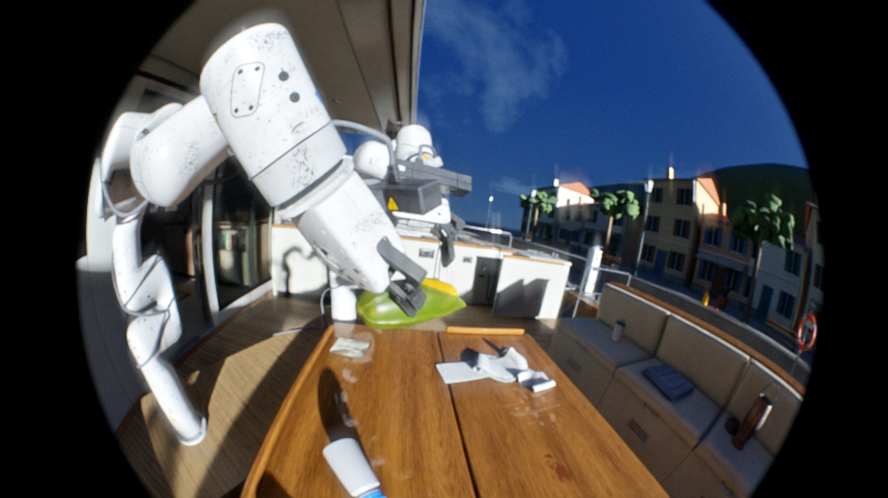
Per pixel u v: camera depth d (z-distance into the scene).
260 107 0.079
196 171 0.087
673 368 0.978
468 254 3.038
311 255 2.302
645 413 0.802
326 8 0.437
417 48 0.941
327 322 0.958
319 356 0.541
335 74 1.098
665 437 0.608
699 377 0.742
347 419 0.369
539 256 2.984
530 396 0.509
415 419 0.407
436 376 0.556
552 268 2.775
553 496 0.235
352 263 0.170
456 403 0.469
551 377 0.592
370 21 0.618
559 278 2.836
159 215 1.804
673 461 0.481
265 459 0.205
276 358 0.628
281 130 0.097
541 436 0.380
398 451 0.323
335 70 1.045
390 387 0.490
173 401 0.172
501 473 0.294
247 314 1.749
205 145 0.084
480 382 0.553
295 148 0.109
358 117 1.971
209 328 1.295
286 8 0.328
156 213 1.822
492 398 0.496
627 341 1.408
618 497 0.195
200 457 0.166
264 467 0.193
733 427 0.286
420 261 2.964
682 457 0.442
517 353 0.695
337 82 1.217
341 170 0.150
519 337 0.828
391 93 1.490
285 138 0.102
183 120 0.054
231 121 0.075
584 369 1.400
